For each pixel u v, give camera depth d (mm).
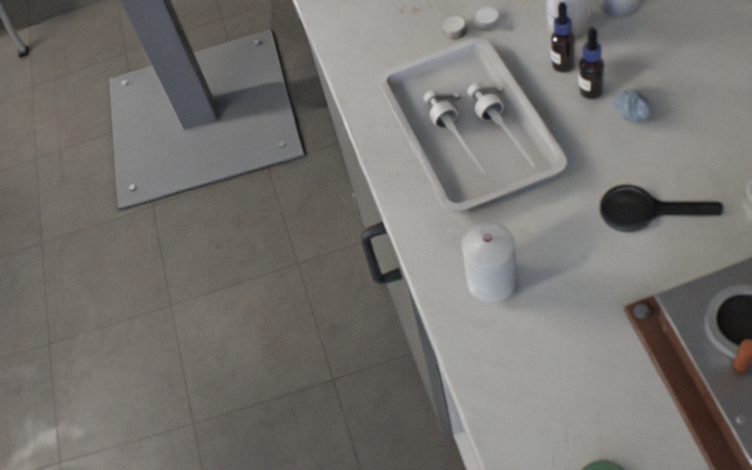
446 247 1061
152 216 2411
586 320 947
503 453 879
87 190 2540
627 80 1145
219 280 2214
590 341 930
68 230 2461
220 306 2163
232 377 2026
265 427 1922
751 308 825
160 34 2308
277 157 2408
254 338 2079
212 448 1922
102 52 2929
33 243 2465
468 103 1192
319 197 2297
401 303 1589
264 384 1992
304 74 2603
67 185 2575
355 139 1211
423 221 1095
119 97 2742
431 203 1109
